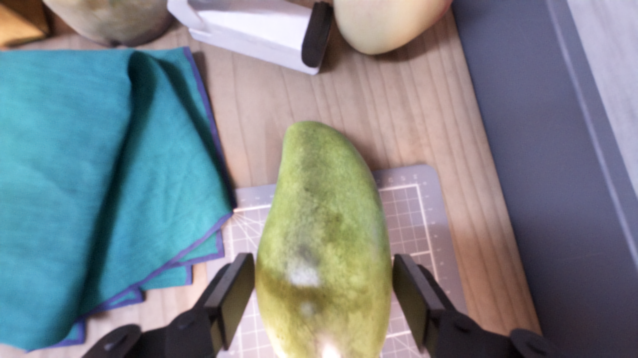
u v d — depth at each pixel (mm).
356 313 93
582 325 140
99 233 135
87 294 134
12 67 132
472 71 189
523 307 164
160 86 150
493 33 166
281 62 171
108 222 137
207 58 171
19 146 132
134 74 148
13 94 132
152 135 149
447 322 73
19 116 133
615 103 145
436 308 79
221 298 84
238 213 153
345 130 172
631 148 142
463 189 173
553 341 158
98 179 131
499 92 168
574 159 130
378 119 176
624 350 122
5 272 121
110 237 135
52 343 120
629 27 135
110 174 134
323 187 110
